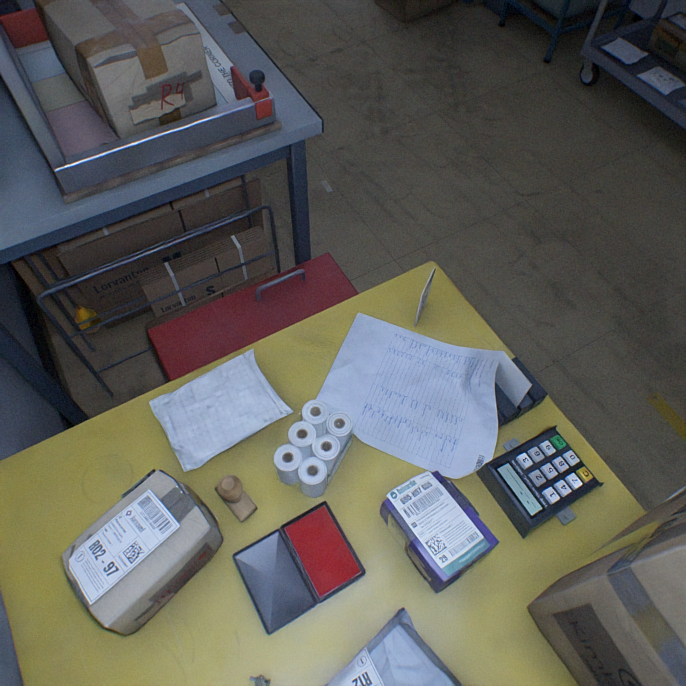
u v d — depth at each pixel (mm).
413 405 862
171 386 874
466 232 2036
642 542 501
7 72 725
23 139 988
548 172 2207
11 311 1555
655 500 1536
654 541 467
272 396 838
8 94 1053
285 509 777
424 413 855
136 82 897
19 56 1095
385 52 2612
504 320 1838
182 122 924
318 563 728
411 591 725
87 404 1507
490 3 2787
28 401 1309
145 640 692
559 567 743
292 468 744
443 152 2258
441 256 1976
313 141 2281
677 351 1786
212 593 720
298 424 777
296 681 672
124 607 623
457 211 2090
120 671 674
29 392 1351
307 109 1043
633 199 2137
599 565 556
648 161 2250
